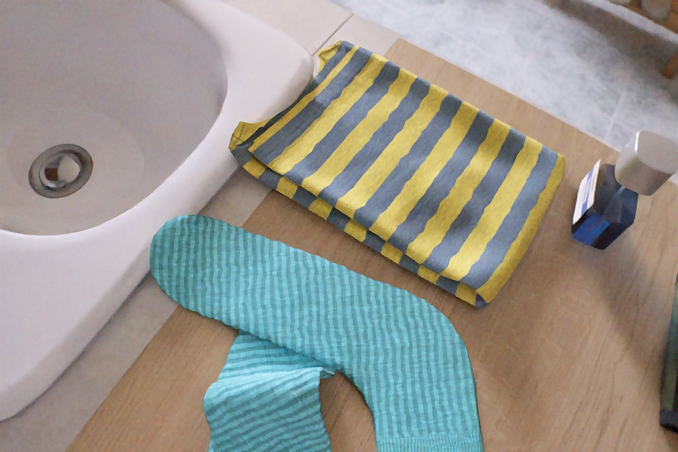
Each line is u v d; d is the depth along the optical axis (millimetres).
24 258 353
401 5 1826
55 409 326
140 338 354
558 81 1731
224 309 365
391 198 412
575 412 358
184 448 324
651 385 372
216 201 409
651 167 342
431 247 397
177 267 372
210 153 408
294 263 383
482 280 375
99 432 322
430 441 337
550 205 438
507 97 490
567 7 1931
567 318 391
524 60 1760
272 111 434
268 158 414
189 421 332
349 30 512
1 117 557
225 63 459
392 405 346
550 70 1752
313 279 378
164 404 335
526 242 405
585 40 1850
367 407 348
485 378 364
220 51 464
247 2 518
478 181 425
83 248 361
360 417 344
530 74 1731
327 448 329
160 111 565
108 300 347
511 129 449
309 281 377
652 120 1699
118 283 353
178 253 374
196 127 535
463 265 385
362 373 353
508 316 388
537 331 384
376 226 396
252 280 376
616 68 1799
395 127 445
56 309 339
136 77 566
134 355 348
